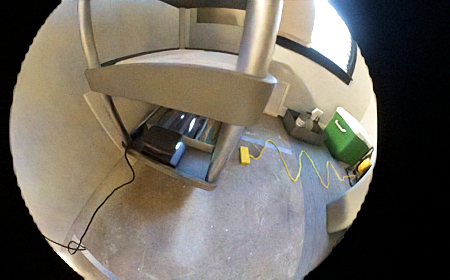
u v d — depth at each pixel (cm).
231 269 17.8
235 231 28.7
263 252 20.7
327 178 37.1
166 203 36.5
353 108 37.5
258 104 9.5
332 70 38.5
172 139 32.3
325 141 60.6
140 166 47.4
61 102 18.1
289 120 69.3
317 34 31.6
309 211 27.6
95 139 33.7
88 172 31.6
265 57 7.4
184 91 11.5
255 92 8.7
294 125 61.1
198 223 31.5
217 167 21.9
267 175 45.3
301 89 65.1
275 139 63.7
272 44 6.5
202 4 30.9
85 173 30.2
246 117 10.7
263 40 6.4
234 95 9.6
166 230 28.9
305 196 33.9
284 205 33.3
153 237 26.4
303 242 17.7
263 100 9.2
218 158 19.6
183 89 11.3
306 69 53.4
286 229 25.2
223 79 9.1
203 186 29.5
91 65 16.5
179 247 24.7
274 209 32.9
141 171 45.6
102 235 22.0
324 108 60.7
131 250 21.1
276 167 48.3
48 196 12.8
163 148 29.9
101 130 35.8
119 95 16.4
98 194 33.9
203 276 16.5
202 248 24.7
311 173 42.7
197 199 38.4
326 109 59.9
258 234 26.6
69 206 20.8
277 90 73.5
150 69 11.0
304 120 55.6
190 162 36.6
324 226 17.9
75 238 15.4
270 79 8.6
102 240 20.5
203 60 17.9
